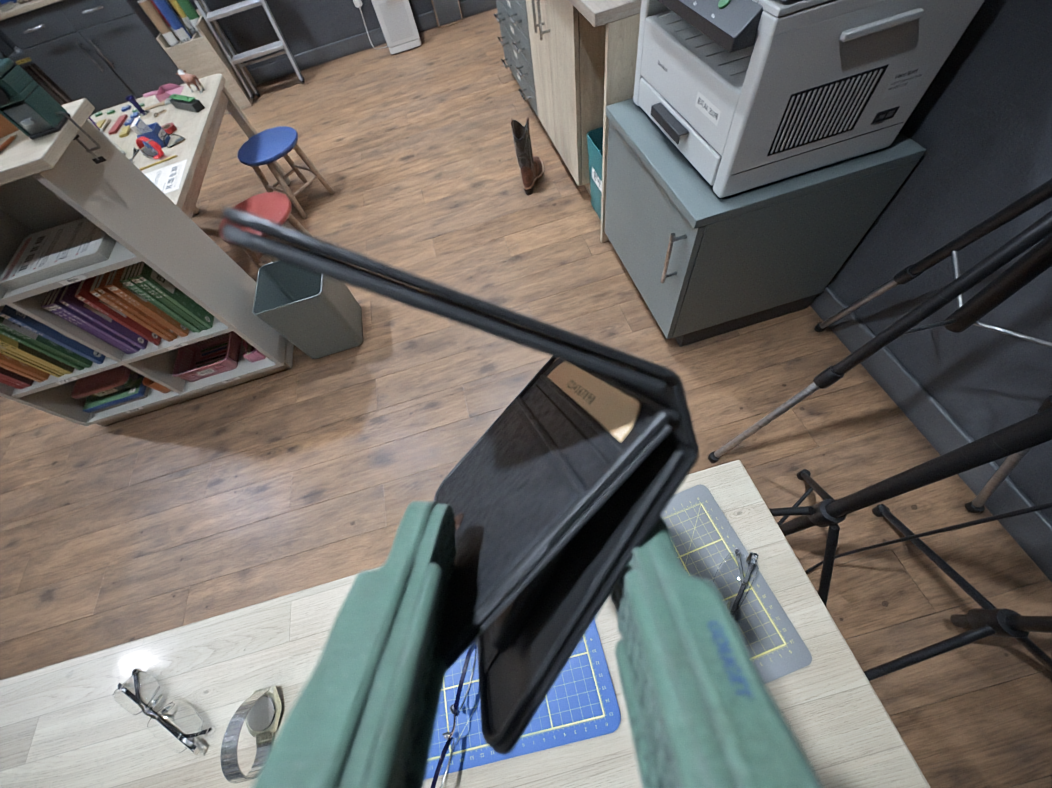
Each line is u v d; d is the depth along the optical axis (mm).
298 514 1312
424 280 69
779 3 632
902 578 966
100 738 424
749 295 1219
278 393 1585
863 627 933
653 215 1140
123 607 1253
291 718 56
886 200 1010
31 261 1105
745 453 1174
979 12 762
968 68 801
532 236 1798
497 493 124
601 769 348
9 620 1294
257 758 390
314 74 3177
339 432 1445
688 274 1064
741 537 419
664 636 68
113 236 1027
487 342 1539
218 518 1353
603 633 397
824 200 955
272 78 3266
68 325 1237
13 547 1431
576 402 127
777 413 949
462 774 361
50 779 413
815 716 342
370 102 2756
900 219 1017
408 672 63
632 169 1185
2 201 1139
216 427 1551
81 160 989
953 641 774
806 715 343
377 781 50
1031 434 378
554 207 1873
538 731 365
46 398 1477
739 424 1219
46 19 2469
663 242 1129
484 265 1755
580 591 96
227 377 1579
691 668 63
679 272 1089
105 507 1451
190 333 1383
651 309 1371
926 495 1044
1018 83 739
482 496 133
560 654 92
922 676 875
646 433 82
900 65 752
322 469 1381
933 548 986
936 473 484
